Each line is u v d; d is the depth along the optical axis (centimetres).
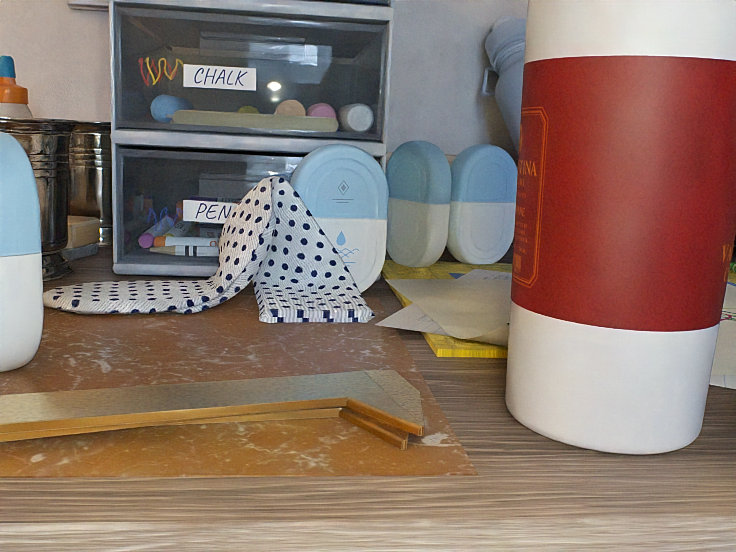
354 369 33.5
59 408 24.5
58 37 74.3
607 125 23.5
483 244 61.2
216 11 49.0
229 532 20.0
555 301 25.5
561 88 24.4
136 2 47.8
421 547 20.8
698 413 26.2
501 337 33.8
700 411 26.4
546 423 26.5
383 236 48.4
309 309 41.0
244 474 22.8
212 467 23.1
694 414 26.0
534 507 21.8
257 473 22.9
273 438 25.6
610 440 25.4
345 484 22.6
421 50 78.6
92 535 19.6
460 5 78.1
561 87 24.4
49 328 37.6
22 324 29.3
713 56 22.6
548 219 25.4
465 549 21.0
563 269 25.1
